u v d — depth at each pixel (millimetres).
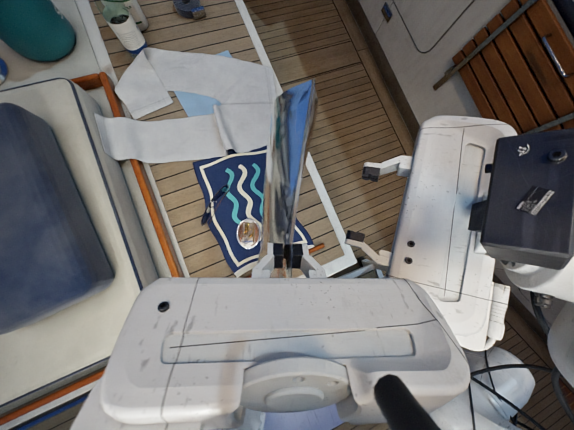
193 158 703
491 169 126
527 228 107
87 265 446
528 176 112
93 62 705
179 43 755
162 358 112
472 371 496
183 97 726
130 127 665
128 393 98
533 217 107
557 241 99
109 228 535
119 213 559
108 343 499
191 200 685
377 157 1469
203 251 668
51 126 549
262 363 104
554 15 742
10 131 445
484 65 963
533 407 1366
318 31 1549
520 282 181
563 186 103
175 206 676
